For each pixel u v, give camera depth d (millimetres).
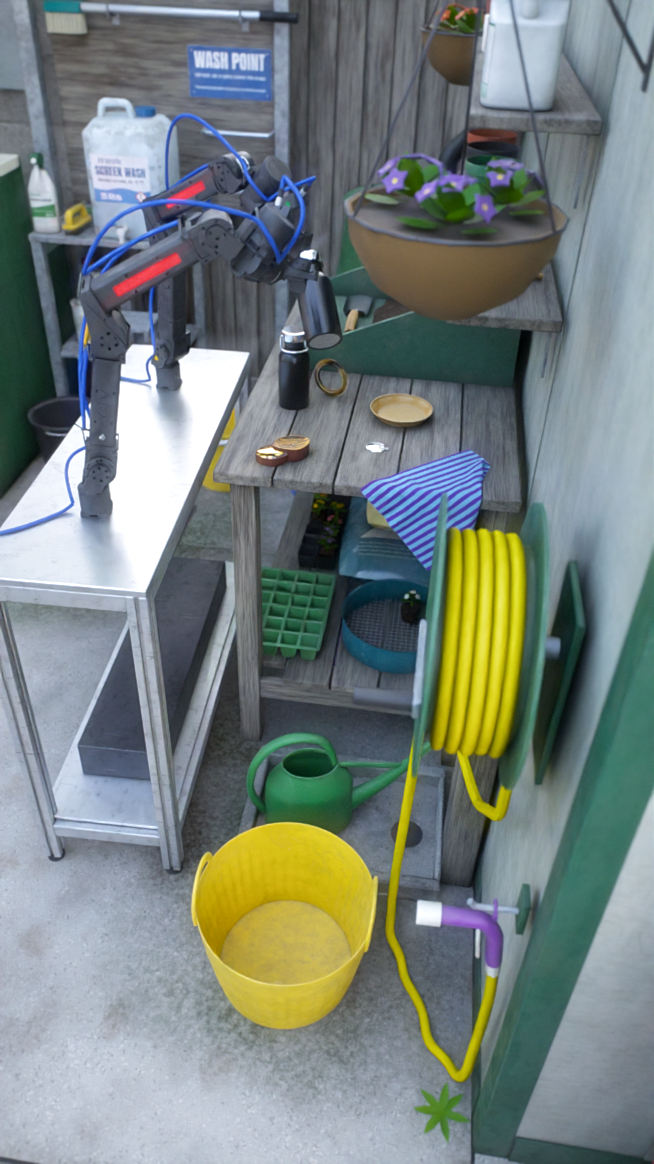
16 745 1813
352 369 2240
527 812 1421
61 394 3473
